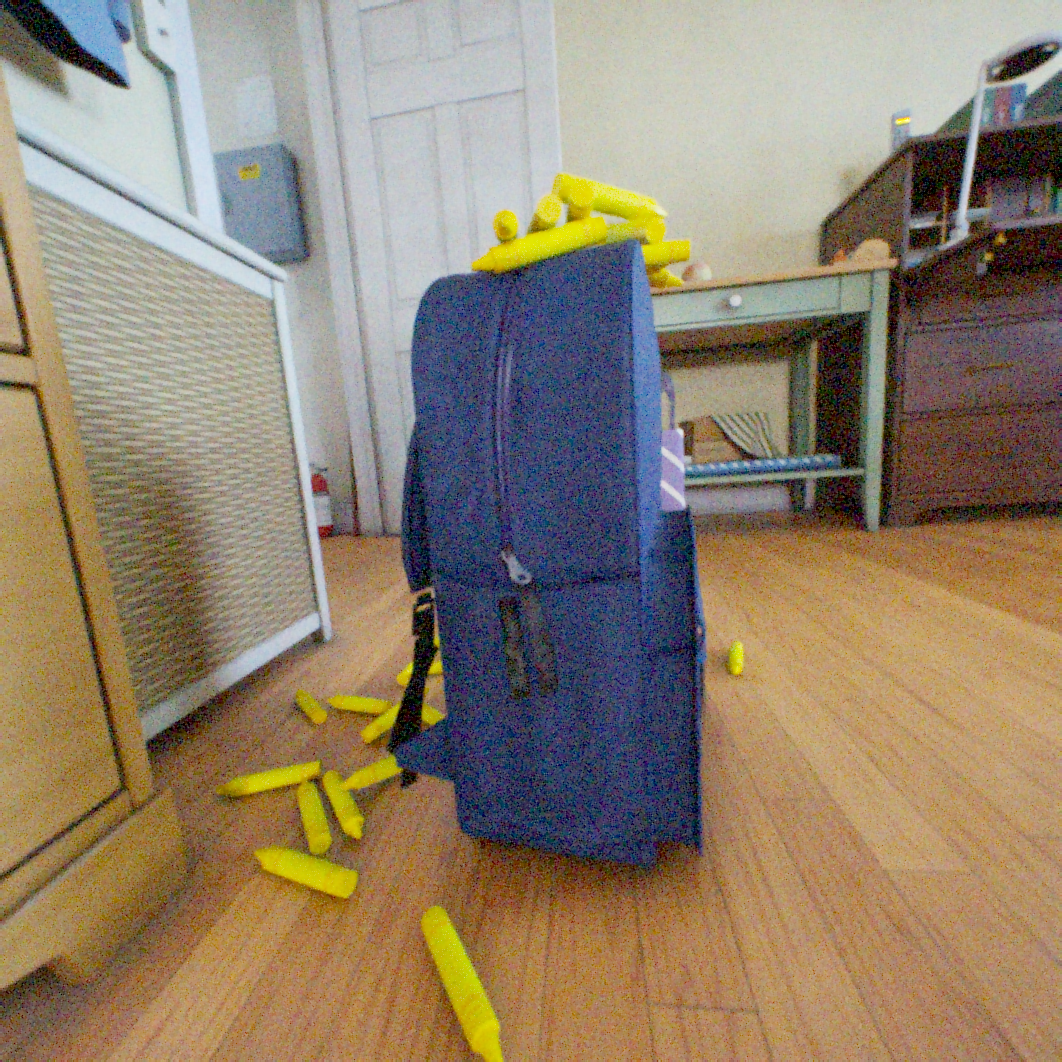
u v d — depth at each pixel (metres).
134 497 0.508
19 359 0.278
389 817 0.413
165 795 0.349
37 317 0.288
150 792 0.344
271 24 1.932
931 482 1.456
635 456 0.280
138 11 0.941
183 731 0.579
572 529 0.302
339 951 0.302
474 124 1.720
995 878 0.319
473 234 1.785
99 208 0.483
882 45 1.714
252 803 0.443
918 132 1.742
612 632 0.299
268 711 0.613
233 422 0.657
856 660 0.637
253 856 0.382
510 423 0.299
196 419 0.595
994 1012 0.247
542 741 0.324
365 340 1.942
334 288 1.928
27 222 0.285
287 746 0.532
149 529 0.523
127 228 0.512
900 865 0.334
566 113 1.862
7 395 0.270
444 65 1.701
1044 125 1.267
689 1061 0.236
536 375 0.290
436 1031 0.256
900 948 0.280
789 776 0.428
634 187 1.876
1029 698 0.522
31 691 0.275
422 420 0.309
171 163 1.016
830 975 0.269
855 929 0.293
